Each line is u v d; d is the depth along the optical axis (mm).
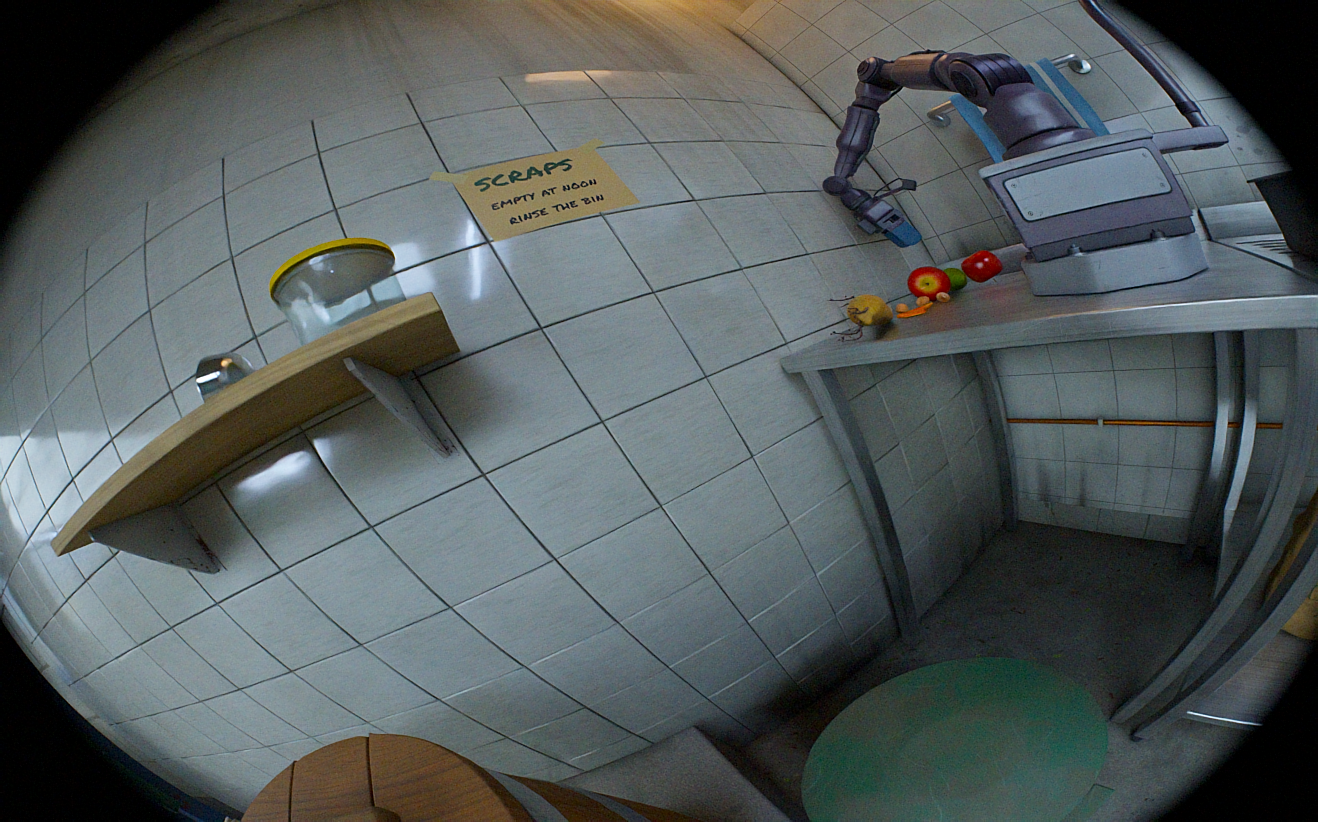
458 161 369
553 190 421
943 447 754
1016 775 115
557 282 436
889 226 553
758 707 596
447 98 339
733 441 535
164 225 192
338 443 347
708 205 512
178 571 236
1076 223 198
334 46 203
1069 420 649
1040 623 555
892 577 641
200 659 219
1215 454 302
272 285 212
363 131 302
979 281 545
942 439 751
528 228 415
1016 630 580
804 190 590
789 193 574
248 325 291
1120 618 409
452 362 399
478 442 410
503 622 418
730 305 528
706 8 477
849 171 530
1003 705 209
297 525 324
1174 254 128
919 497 723
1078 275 223
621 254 465
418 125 334
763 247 550
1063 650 446
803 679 634
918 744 214
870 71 321
